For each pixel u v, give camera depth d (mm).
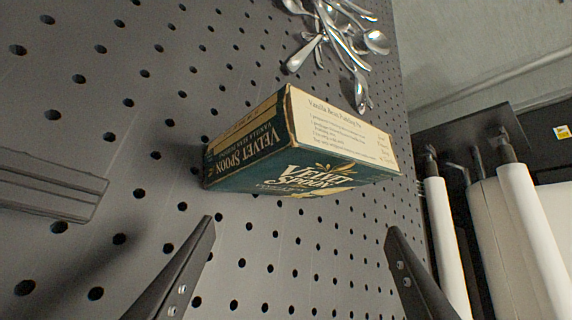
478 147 1688
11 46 122
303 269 204
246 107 213
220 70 205
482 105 1963
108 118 140
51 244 111
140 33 168
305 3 341
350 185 186
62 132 125
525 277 1240
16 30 124
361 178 168
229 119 197
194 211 158
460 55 1808
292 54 284
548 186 1512
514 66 1839
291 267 196
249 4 257
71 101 131
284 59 270
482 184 1550
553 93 1654
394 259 100
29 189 97
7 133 112
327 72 327
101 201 127
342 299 224
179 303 83
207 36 207
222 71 206
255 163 125
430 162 1672
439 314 73
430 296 78
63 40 137
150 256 135
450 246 1390
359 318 232
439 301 76
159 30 178
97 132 135
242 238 175
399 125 450
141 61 163
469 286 2260
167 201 149
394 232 105
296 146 107
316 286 208
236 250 169
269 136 117
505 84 1897
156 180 148
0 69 116
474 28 1624
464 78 1984
